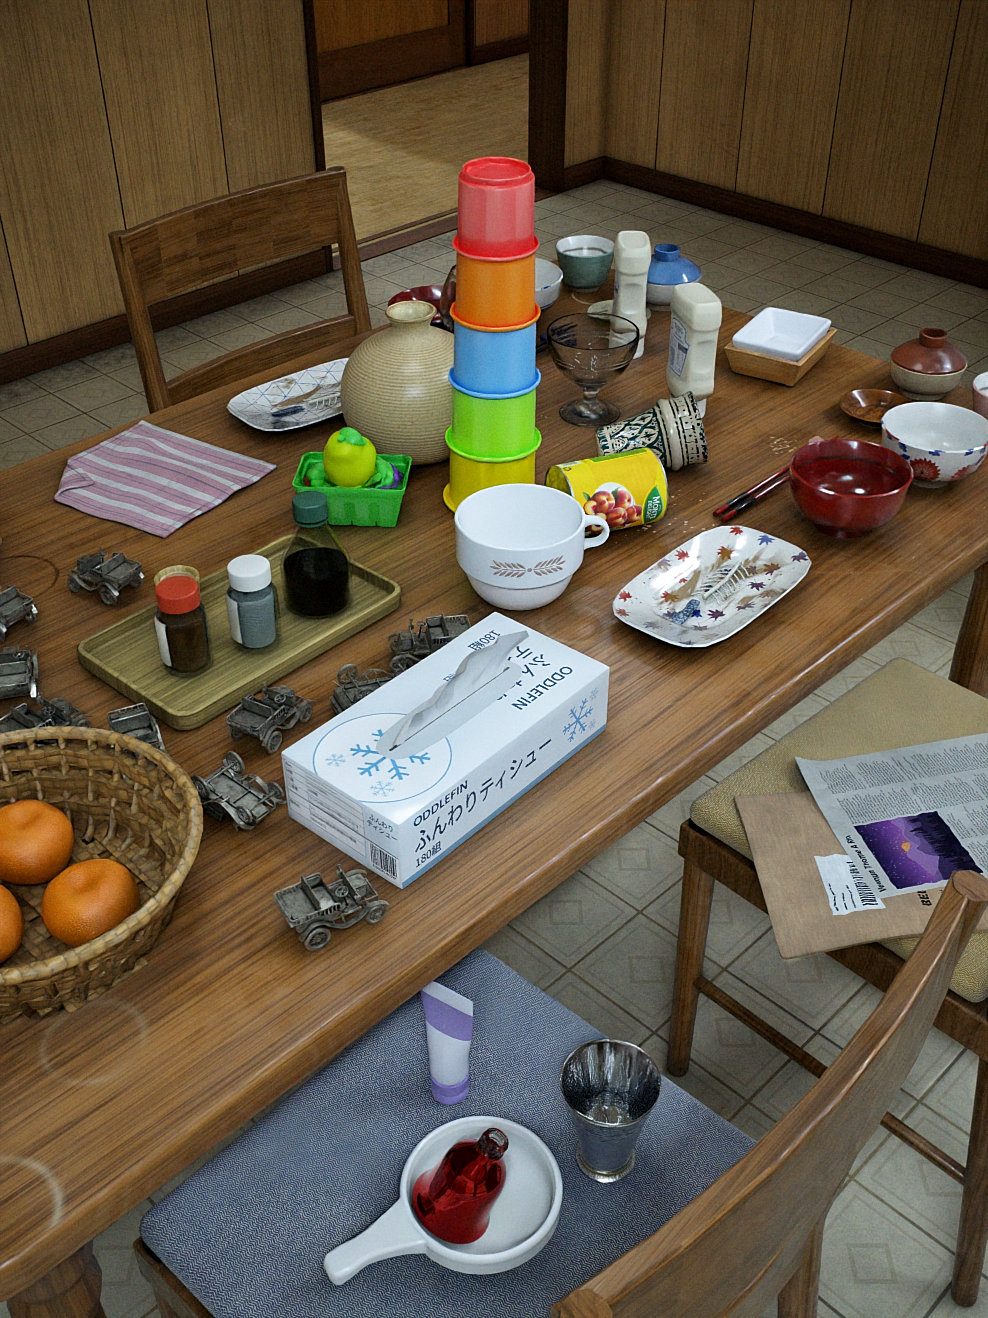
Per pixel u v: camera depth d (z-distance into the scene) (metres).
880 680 1.665
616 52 4.395
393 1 5.455
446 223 4.287
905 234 3.952
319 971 0.943
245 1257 1.078
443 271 3.974
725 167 4.288
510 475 1.395
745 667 1.218
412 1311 1.042
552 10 4.214
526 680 1.097
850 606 1.293
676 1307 0.697
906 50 3.721
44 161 3.236
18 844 0.975
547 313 1.854
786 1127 0.720
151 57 3.317
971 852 1.423
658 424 1.459
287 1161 1.145
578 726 1.110
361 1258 1.036
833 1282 1.535
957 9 3.579
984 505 1.440
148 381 1.891
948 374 1.600
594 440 1.562
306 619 1.272
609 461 1.364
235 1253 1.081
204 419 1.609
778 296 3.809
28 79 3.128
